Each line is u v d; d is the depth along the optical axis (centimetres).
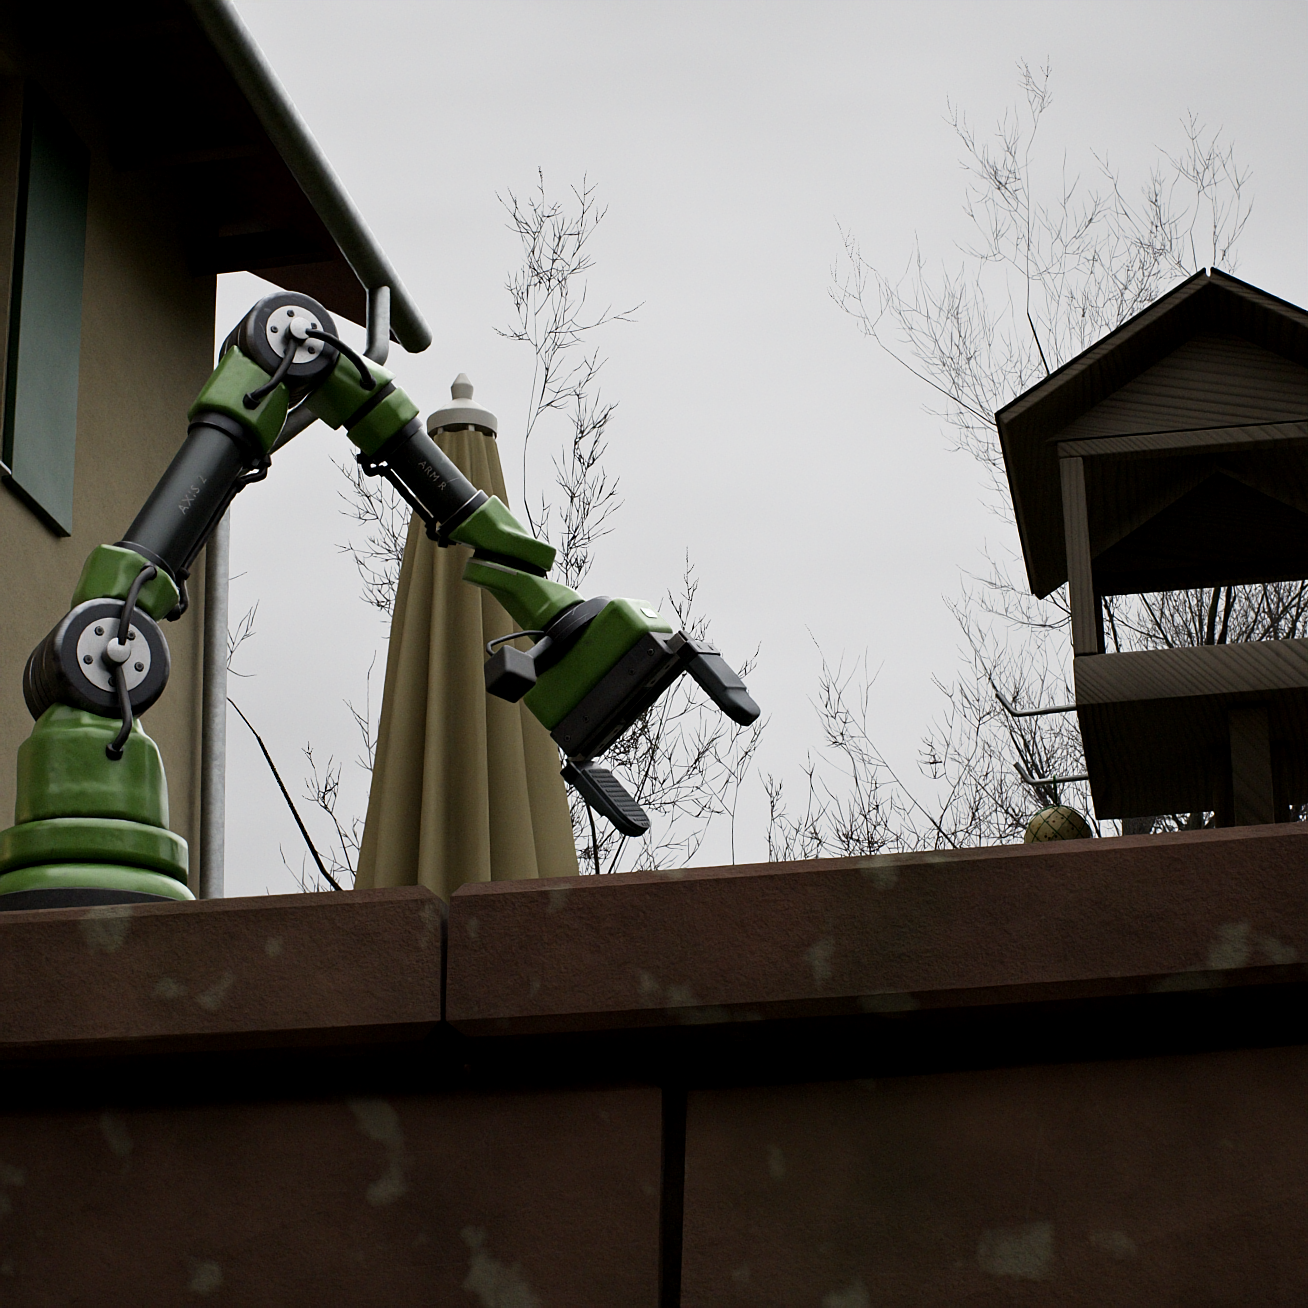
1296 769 252.8
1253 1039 114.7
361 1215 117.0
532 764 495.0
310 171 956.6
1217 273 238.9
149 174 1000.0
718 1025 115.6
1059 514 261.6
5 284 865.6
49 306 887.8
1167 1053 114.6
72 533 903.9
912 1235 113.6
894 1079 116.2
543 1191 116.4
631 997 115.5
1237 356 241.0
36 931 120.7
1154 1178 112.6
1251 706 234.4
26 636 859.8
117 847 179.9
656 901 116.6
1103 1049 115.9
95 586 188.4
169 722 979.9
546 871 488.7
